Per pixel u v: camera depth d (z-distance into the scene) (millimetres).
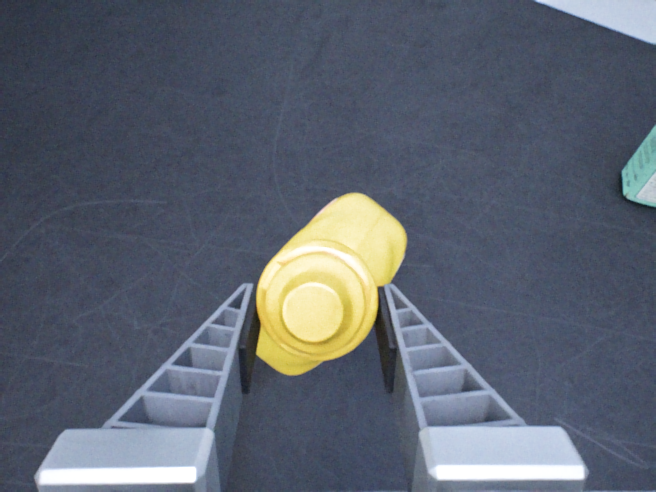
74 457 89
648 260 417
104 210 422
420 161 476
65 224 412
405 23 621
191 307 371
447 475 88
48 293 373
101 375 338
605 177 474
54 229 408
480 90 546
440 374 119
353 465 311
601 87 559
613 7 618
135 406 108
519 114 524
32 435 313
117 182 442
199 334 131
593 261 414
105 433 94
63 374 337
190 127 489
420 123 509
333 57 571
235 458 310
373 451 316
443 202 446
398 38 600
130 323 361
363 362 352
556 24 635
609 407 341
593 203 453
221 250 403
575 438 327
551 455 92
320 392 337
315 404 332
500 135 503
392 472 309
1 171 443
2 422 317
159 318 365
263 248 406
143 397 109
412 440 109
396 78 552
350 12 630
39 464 304
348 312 138
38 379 334
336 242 153
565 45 607
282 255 148
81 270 386
